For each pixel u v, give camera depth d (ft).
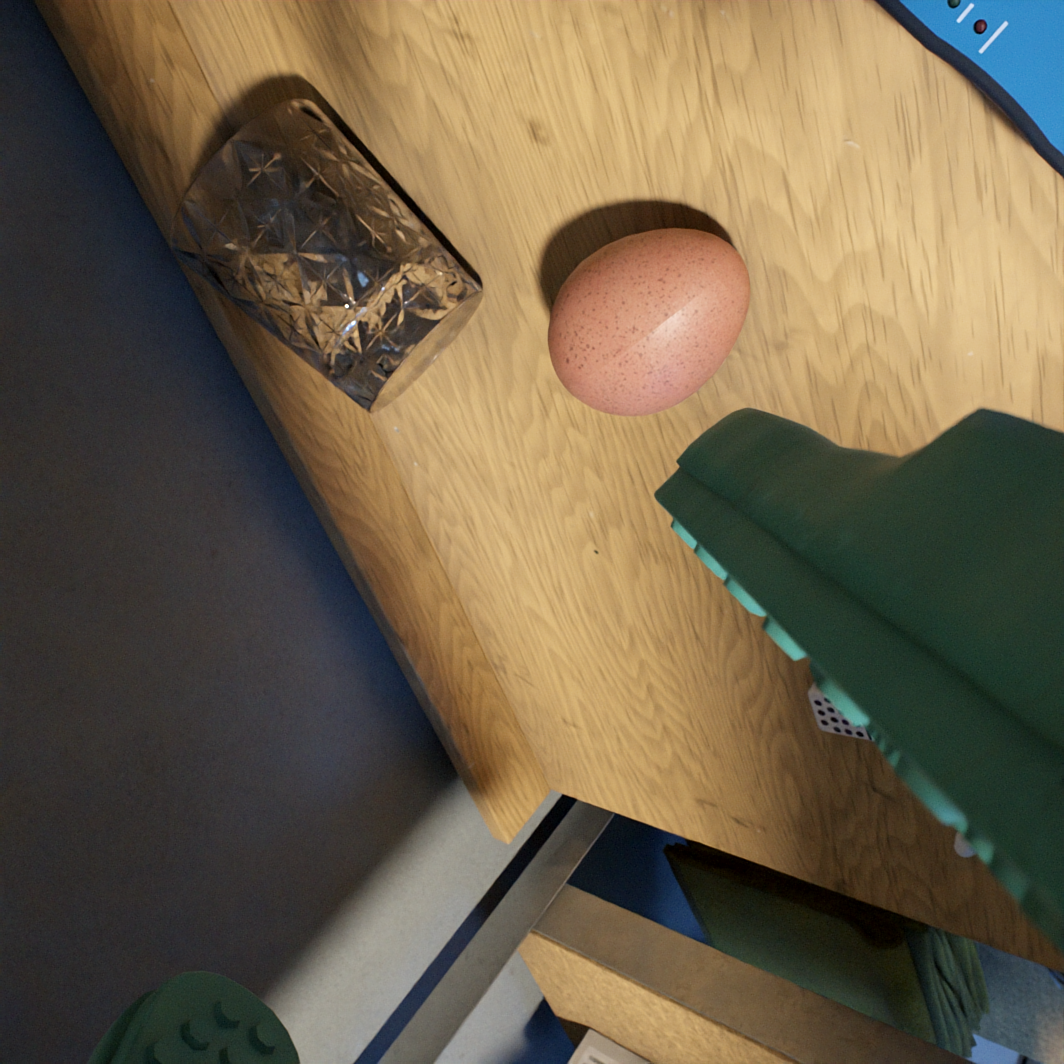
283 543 1.702
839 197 0.952
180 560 1.559
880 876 1.620
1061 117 0.712
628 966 1.912
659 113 1.013
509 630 1.861
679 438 1.281
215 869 1.666
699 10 0.923
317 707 1.794
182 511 1.553
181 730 1.591
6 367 1.335
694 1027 1.823
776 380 1.131
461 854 2.130
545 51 1.049
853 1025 1.670
